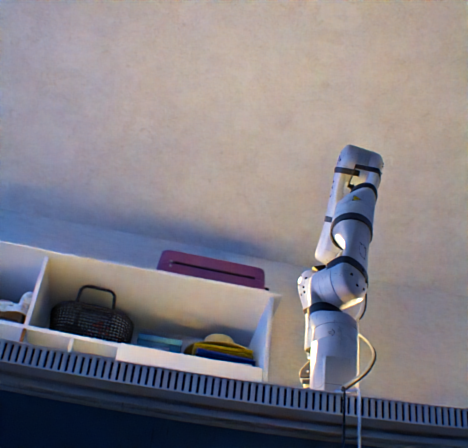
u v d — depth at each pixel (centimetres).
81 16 295.8
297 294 398.8
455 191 353.7
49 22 299.2
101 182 373.6
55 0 290.4
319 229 385.6
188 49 304.5
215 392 123.9
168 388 123.5
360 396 122.7
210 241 402.1
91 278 336.9
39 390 124.6
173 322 359.0
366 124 326.8
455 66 296.6
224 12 288.6
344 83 310.3
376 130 328.9
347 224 159.5
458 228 374.3
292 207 374.4
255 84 315.7
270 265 407.7
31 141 355.2
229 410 127.4
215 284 330.7
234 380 126.1
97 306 322.9
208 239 400.9
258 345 338.7
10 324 302.4
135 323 363.3
